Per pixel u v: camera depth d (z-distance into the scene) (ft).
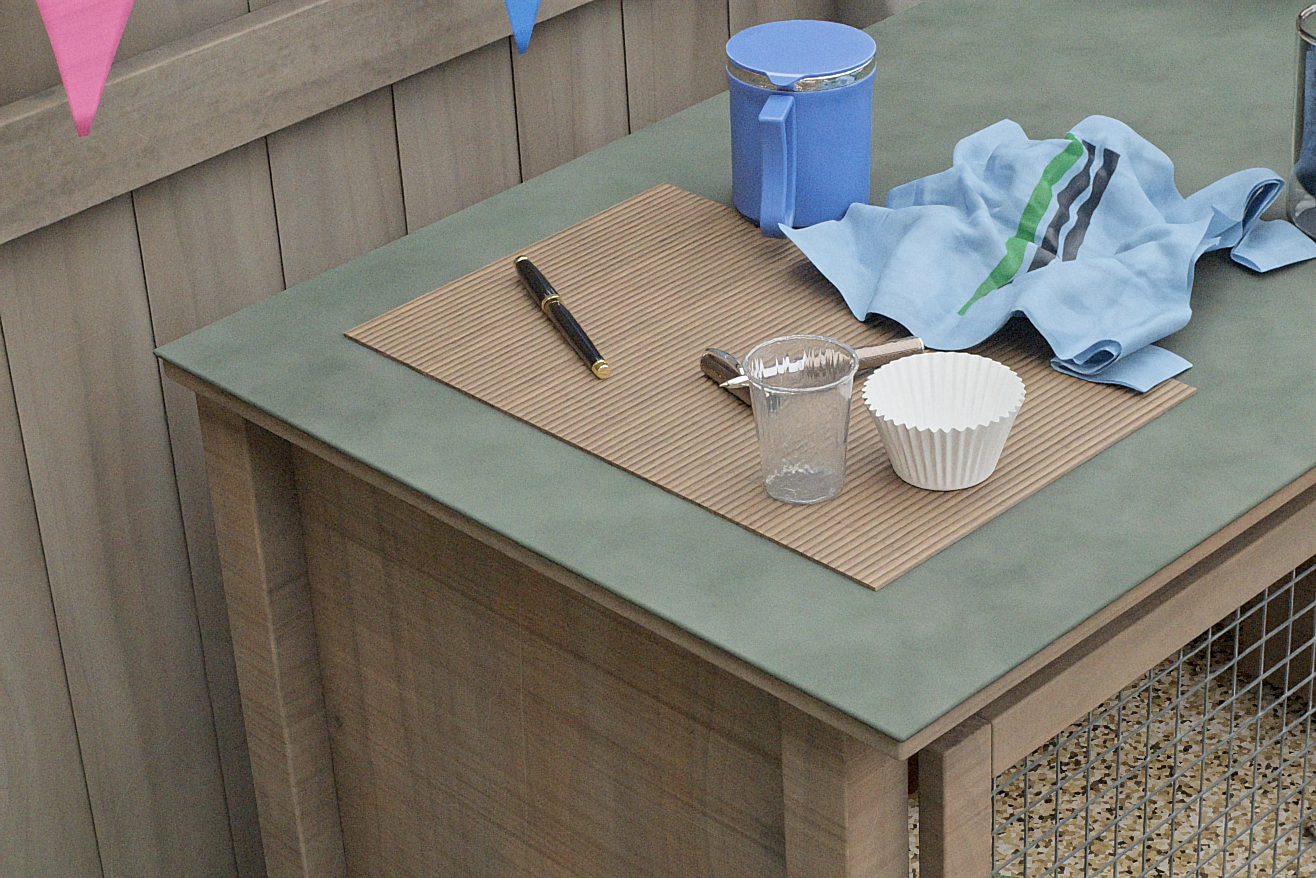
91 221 5.705
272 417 5.249
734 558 4.720
